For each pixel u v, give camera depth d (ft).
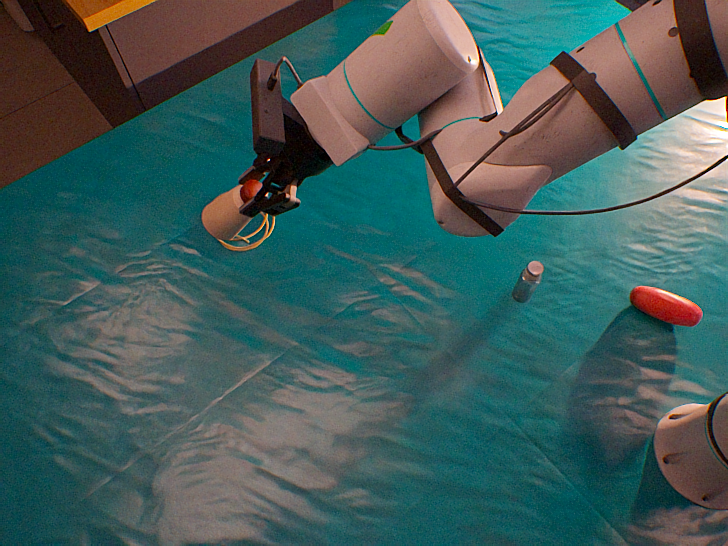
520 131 1.781
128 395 3.110
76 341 3.262
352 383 3.129
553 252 3.506
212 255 3.521
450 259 3.490
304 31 4.469
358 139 2.135
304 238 3.572
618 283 3.401
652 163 3.821
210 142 3.947
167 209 3.687
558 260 3.479
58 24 5.006
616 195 3.702
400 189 3.742
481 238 3.559
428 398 3.085
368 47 2.023
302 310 3.339
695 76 1.589
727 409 2.453
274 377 3.150
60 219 3.659
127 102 4.679
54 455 2.964
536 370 3.153
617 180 3.758
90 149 3.929
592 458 2.929
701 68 1.567
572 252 3.504
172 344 3.247
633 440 2.969
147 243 3.567
